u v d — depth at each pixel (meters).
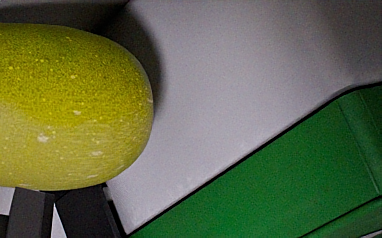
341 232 0.377
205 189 0.413
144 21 0.430
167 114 0.426
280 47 0.368
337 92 0.352
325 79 0.354
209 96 0.403
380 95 0.354
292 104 0.367
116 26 0.447
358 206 0.350
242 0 0.381
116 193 0.464
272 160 0.379
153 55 0.428
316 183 0.363
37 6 0.411
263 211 0.387
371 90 0.353
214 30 0.395
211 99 0.402
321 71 0.355
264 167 0.383
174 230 0.433
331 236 0.376
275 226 0.382
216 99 0.400
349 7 0.368
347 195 0.352
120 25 0.444
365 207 0.346
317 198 0.363
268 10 0.370
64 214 0.484
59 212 0.488
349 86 0.352
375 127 0.346
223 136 0.399
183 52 0.412
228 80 0.393
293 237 0.376
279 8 0.366
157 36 0.424
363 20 0.369
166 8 0.417
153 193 0.441
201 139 0.410
